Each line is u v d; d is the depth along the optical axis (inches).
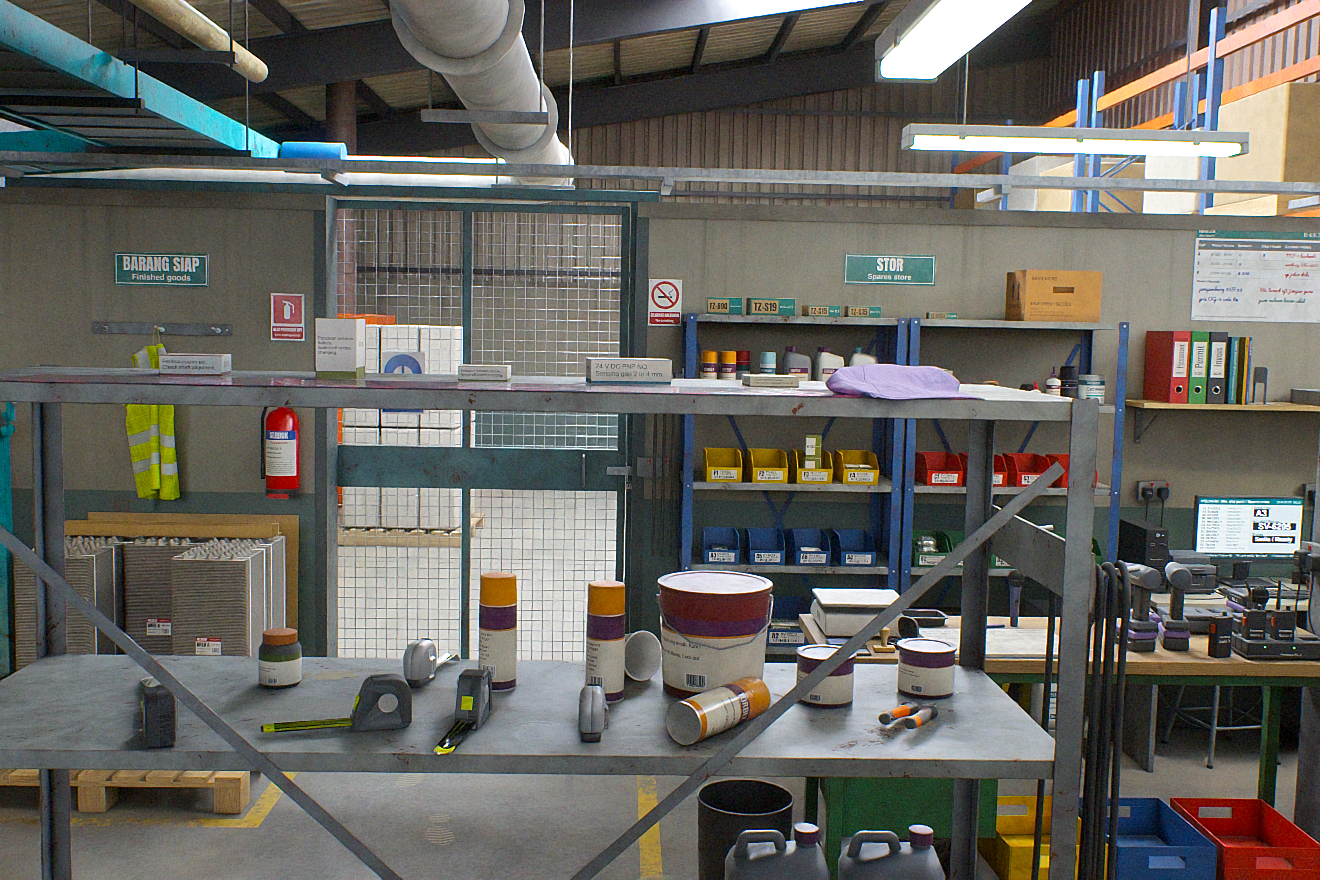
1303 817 161.18
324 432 228.49
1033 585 234.64
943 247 228.58
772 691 88.88
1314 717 159.05
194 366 81.90
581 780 203.95
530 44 466.74
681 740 77.18
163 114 216.12
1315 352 232.12
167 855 172.46
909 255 228.47
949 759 75.56
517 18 149.71
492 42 149.19
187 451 228.26
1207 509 224.17
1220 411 232.63
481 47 147.81
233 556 200.44
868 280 228.68
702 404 73.21
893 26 85.65
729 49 642.81
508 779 203.74
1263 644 144.53
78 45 182.21
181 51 194.52
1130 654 146.16
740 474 214.03
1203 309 230.77
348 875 167.38
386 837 179.92
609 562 391.56
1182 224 229.16
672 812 191.31
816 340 229.48
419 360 237.39
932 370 78.69
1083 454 73.89
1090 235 229.09
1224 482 233.85
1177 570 146.78
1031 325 212.59
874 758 75.44
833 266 228.36
